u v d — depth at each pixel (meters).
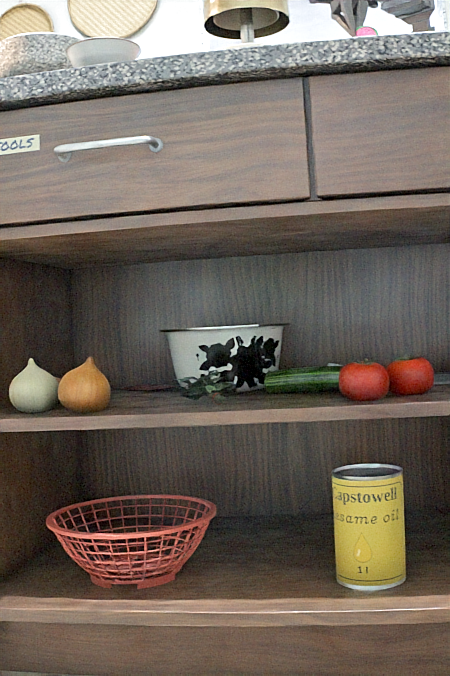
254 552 1.237
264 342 1.234
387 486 1.024
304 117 0.926
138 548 1.295
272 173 0.933
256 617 0.971
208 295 1.485
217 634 1.036
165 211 1.058
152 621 0.992
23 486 1.245
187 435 1.499
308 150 0.945
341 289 1.447
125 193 0.961
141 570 1.131
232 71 0.912
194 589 1.072
